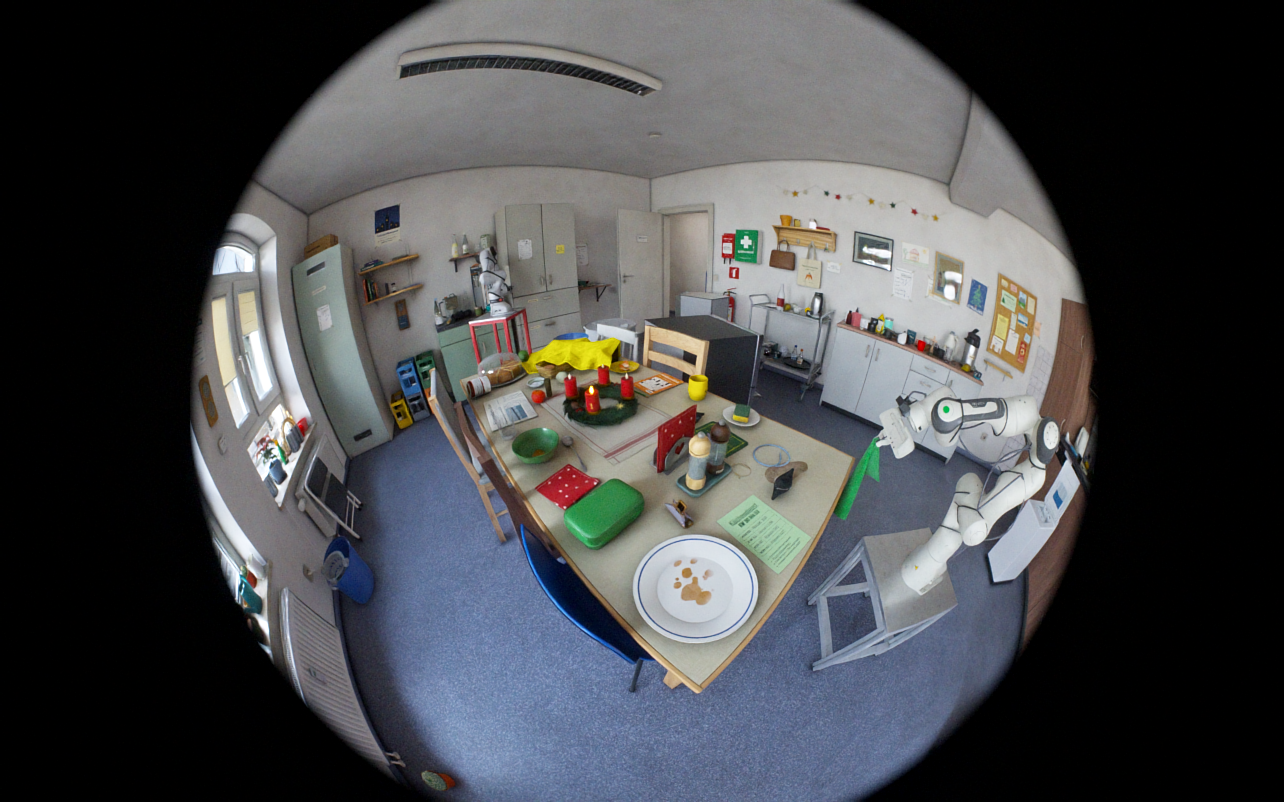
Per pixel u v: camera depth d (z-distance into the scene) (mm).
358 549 1019
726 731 505
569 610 471
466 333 2412
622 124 1636
